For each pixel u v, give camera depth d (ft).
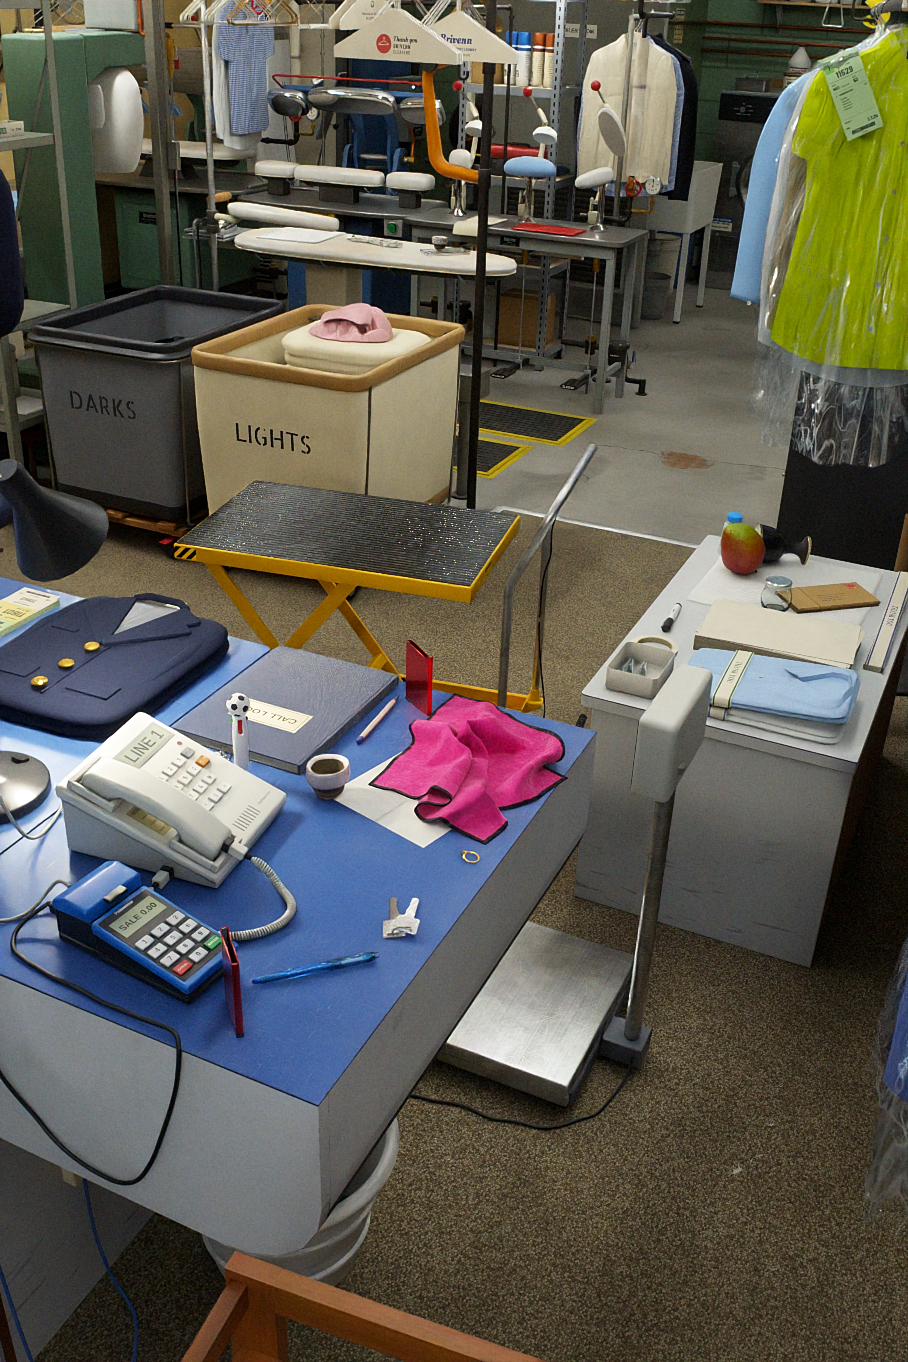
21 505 5.073
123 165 16.002
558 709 11.851
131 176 23.285
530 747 5.851
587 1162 7.301
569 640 13.090
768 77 29.088
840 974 8.764
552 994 8.142
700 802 8.623
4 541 14.910
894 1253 6.796
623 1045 7.860
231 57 20.855
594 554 15.065
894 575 10.527
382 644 12.890
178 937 4.442
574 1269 6.676
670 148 19.667
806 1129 7.550
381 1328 3.224
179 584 13.999
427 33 11.373
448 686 11.260
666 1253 6.775
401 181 20.629
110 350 13.480
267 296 25.797
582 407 20.240
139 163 24.665
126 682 6.008
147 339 15.859
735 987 8.626
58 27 16.643
